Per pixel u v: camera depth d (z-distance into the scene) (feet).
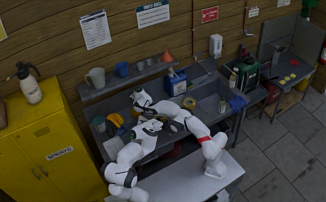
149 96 6.749
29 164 5.362
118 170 4.109
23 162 5.220
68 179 6.467
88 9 5.362
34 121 4.810
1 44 4.659
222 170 6.189
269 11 8.587
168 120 7.457
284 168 8.775
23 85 4.783
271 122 10.512
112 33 6.112
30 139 4.946
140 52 6.938
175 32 7.105
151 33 6.715
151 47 7.019
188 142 9.534
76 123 6.957
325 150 9.023
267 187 8.297
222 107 7.230
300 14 9.840
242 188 8.436
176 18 6.796
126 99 7.714
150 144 5.161
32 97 5.037
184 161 6.771
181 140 9.632
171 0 6.330
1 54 4.796
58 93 5.392
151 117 7.595
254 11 8.149
